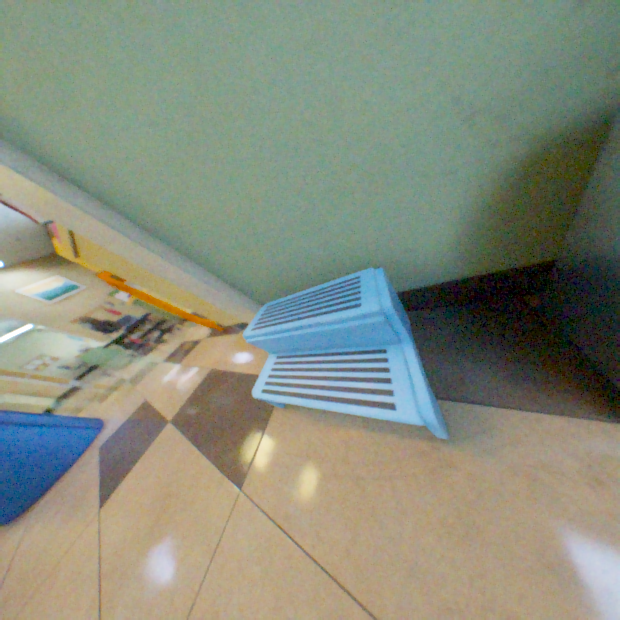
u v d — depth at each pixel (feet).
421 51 0.479
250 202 0.967
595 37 0.419
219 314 2.965
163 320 20.135
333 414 1.211
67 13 0.542
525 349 0.926
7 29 0.596
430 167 0.686
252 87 0.598
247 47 0.530
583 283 0.637
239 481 1.206
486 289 1.146
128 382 5.514
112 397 5.120
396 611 0.585
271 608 0.725
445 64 0.488
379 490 0.818
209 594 0.856
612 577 0.467
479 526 0.620
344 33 0.479
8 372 12.789
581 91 0.482
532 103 0.515
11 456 2.562
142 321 7.736
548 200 0.700
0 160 0.916
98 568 1.271
